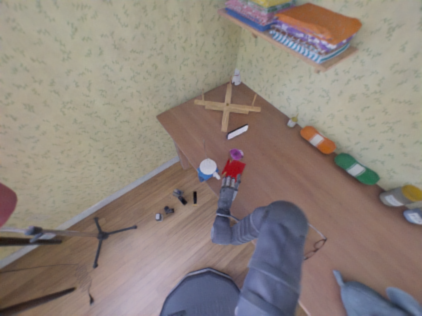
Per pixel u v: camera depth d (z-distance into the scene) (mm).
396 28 538
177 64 913
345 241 691
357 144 826
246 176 833
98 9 569
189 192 1547
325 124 906
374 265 650
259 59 1030
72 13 539
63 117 747
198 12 783
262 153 909
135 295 1148
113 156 1113
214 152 902
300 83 898
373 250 677
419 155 658
